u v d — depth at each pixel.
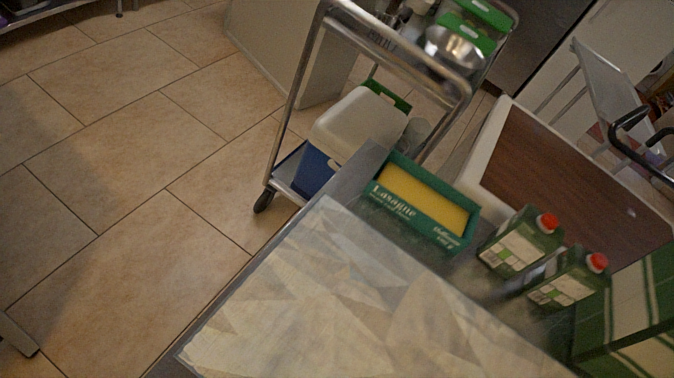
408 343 0.491
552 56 2.583
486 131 0.997
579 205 0.947
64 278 1.154
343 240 0.552
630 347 0.490
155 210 1.420
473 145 1.003
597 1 2.244
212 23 2.268
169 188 1.498
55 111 1.501
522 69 2.733
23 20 1.505
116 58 1.809
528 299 0.617
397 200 0.596
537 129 1.111
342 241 0.550
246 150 1.763
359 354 0.459
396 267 0.557
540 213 0.565
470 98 0.871
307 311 0.468
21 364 0.962
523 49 2.647
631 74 2.378
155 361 1.123
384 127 1.357
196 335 0.404
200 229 1.444
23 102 1.464
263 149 1.805
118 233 1.313
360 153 0.681
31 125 1.419
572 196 0.960
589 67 1.565
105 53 1.802
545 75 2.683
